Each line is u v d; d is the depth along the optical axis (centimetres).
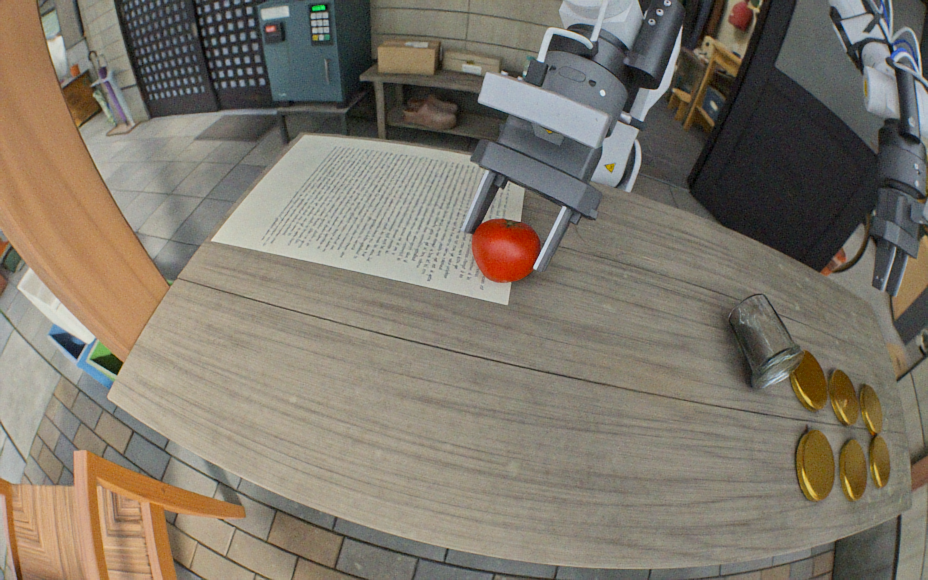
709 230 43.0
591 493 23.8
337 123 196.1
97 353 79.0
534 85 21.0
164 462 85.0
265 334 30.3
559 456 25.5
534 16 131.5
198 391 26.6
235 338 29.8
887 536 34.2
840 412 25.3
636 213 43.1
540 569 77.2
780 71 92.4
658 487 23.8
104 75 166.8
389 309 32.5
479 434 26.4
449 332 31.4
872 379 28.8
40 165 15.7
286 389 27.6
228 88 200.1
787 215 122.1
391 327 31.4
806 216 111.1
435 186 42.9
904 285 133.2
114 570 36.7
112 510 43.1
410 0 136.8
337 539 80.2
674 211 44.5
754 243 42.9
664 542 21.1
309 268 34.8
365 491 23.5
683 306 34.5
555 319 32.7
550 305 33.6
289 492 22.9
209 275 33.8
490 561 78.8
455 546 21.6
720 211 162.5
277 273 34.3
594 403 28.1
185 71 185.2
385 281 34.3
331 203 40.4
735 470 24.0
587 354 30.8
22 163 13.7
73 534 37.3
